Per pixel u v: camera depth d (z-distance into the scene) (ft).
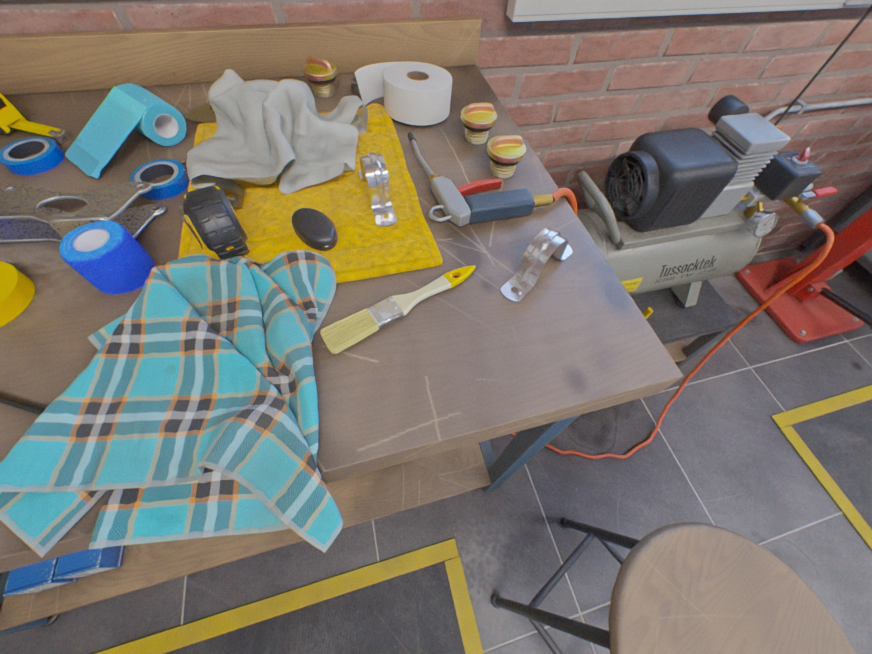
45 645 2.896
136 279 1.220
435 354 1.168
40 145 1.569
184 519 0.877
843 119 3.720
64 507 0.881
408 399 1.082
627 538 2.425
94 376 1.025
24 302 1.168
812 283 4.982
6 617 2.580
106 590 2.691
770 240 5.502
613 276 1.391
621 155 2.496
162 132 1.651
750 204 2.777
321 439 1.006
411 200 1.540
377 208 1.478
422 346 1.181
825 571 3.474
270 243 1.363
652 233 2.693
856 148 4.183
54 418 0.955
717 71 2.866
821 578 3.441
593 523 3.584
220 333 1.123
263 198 1.493
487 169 1.709
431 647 3.006
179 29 1.804
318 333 1.185
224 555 2.845
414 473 3.245
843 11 2.727
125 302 1.208
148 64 1.858
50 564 2.559
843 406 4.400
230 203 1.299
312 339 1.172
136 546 2.844
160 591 3.117
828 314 5.068
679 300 3.686
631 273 2.834
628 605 1.591
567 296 1.326
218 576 3.194
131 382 1.024
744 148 2.351
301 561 3.285
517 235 1.482
